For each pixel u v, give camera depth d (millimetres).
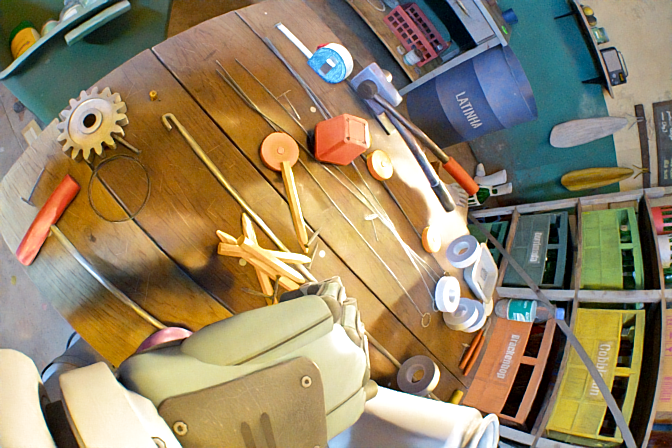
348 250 373
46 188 159
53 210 153
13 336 391
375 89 362
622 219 800
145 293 223
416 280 453
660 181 916
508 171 2084
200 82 267
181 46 249
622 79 750
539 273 1001
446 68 1217
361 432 265
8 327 381
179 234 250
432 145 380
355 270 378
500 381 792
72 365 203
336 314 71
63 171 173
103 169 202
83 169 188
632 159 1079
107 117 188
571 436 453
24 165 138
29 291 482
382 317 400
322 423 56
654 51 450
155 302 229
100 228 200
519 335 875
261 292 298
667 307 401
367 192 401
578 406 484
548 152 1666
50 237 162
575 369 590
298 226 317
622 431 263
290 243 324
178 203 251
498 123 1294
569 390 555
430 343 470
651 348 398
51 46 187
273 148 303
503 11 1115
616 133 1090
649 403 250
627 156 1106
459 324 440
